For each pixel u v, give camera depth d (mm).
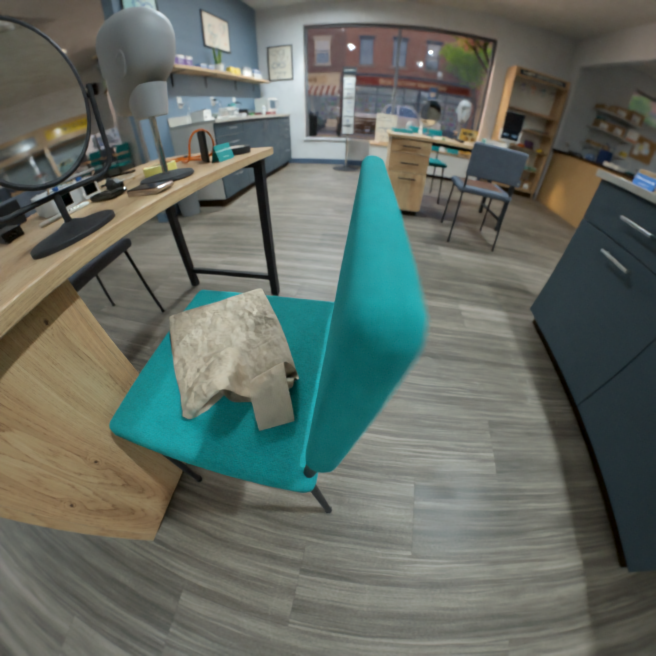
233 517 634
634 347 545
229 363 447
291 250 1774
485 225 2293
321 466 235
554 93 2411
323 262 1652
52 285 254
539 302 1119
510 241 2050
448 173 3615
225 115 2501
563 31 1756
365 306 97
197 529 597
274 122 3172
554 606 372
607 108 2141
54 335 296
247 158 738
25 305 219
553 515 565
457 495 668
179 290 1450
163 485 580
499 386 958
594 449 627
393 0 2214
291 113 3716
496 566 495
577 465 667
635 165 2604
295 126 3871
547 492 624
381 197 192
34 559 412
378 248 127
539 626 345
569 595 380
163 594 448
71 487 310
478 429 829
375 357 98
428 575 508
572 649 270
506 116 1565
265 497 686
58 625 304
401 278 108
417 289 109
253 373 471
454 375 1012
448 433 828
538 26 1898
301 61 3075
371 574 524
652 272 488
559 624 332
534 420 828
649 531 327
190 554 541
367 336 95
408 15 2335
